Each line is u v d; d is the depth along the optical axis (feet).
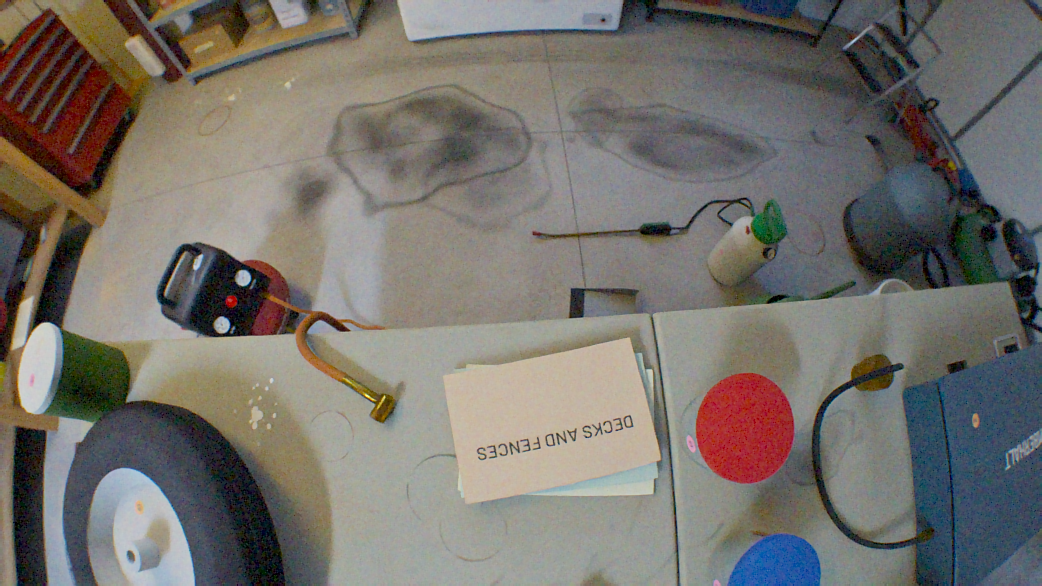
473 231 4.382
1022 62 2.714
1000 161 3.835
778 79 5.350
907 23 5.106
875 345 1.390
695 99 5.094
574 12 5.197
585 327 1.470
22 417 2.955
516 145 4.797
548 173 4.631
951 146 4.901
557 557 1.192
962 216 3.854
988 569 0.727
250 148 5.053
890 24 5.598
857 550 1.094
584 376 1.350
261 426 1.361
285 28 5.738
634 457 1.249
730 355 1.413
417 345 1.464
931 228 2.941
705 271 4.148
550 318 4.016
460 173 4.668
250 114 5.342
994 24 2.977
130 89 6.056
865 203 3.755
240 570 0.931
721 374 1.389
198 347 1.478
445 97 5.160
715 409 1.096
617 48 5.514
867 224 3.723
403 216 4.483
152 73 5.501
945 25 4.104
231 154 5.046
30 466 3.317
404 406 1.387
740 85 5.245
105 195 5.049
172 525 1.051
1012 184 3.665
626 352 1.374
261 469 1.302
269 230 4.508
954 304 1.434
